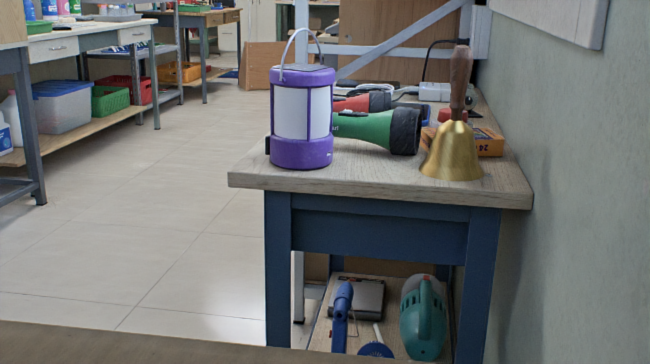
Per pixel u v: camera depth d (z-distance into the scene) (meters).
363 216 0.867
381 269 1.758
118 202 2.754
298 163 0.791
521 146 0.846
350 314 1.398
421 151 0.902
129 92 4.201
